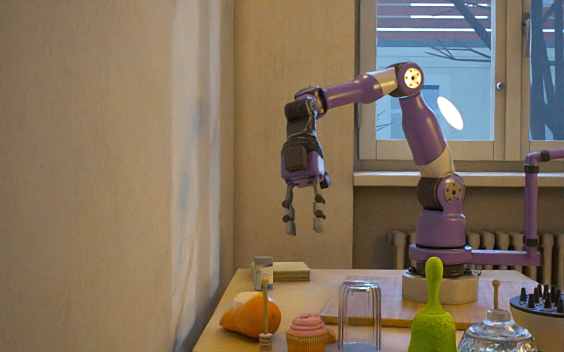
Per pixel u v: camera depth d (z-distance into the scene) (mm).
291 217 1145
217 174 1722
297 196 2134
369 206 2331
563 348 949
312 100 1219
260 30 2121
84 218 675
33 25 542
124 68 822
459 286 1331
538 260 1375
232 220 2094
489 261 1393
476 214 2325
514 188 2320
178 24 1173
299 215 2136
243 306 1140
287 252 2140
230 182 2030
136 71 881
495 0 2400
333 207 2133
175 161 1156
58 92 600
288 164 1141
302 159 1136
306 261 2139
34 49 545
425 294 1339
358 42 2435
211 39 1593
